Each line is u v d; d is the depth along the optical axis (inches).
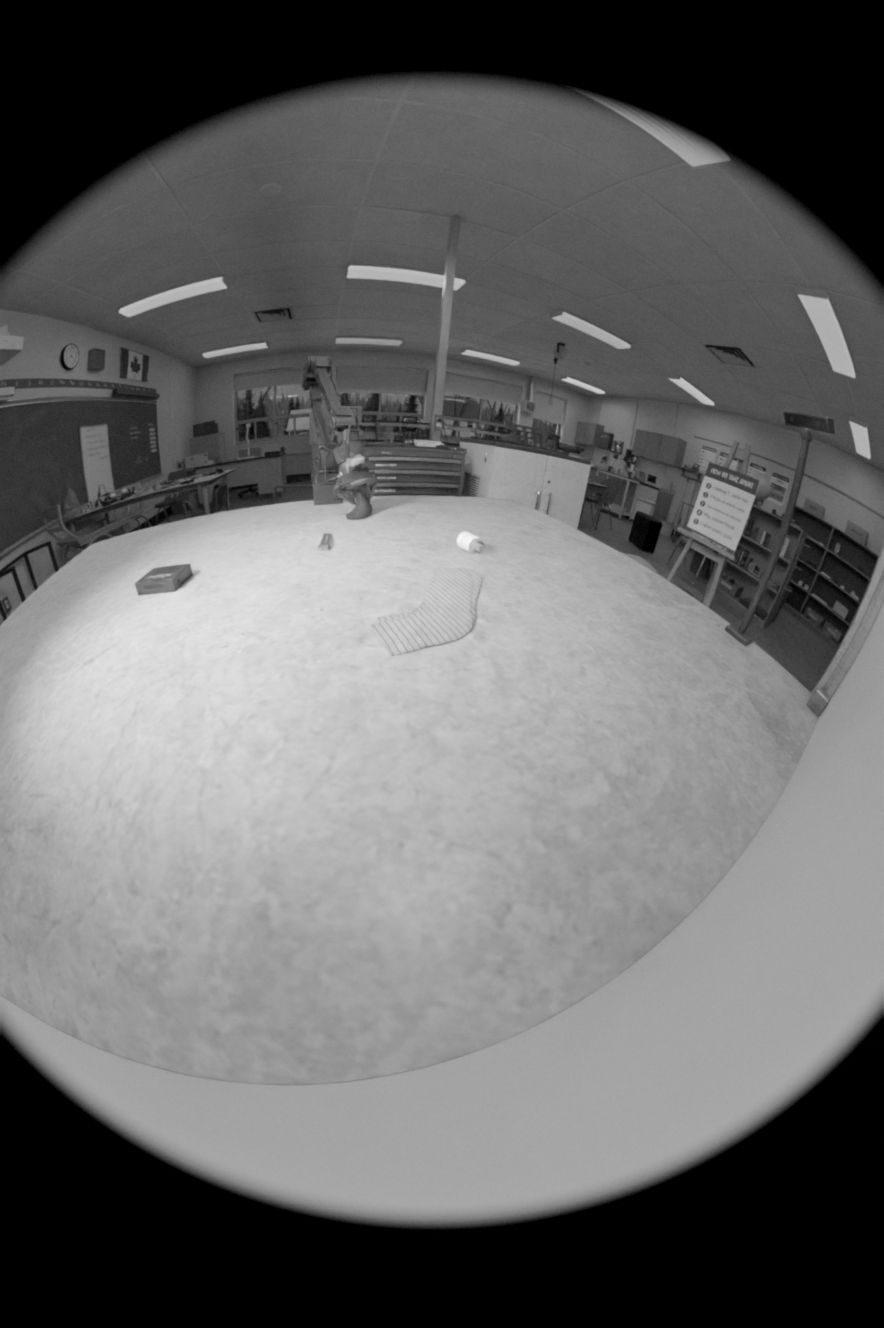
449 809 8.94
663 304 55.97
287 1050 2.94
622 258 39.39
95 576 20.63
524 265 60.49
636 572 28.15
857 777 2.59
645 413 209.25
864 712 4.12
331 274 70.49
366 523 31.77
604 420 257.31
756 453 128.48
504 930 6.08
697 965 2.66
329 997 4.35
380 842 7.92
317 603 17.88
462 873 7.36
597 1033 2.40
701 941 3.45
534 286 75.17
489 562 24.99
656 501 209.79
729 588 111.55
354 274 70.00
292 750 10.03
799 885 2.14
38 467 44.57
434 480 71.31
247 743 9.96
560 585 22.78
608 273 50.82
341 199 25.87
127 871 5.28
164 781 8.04
